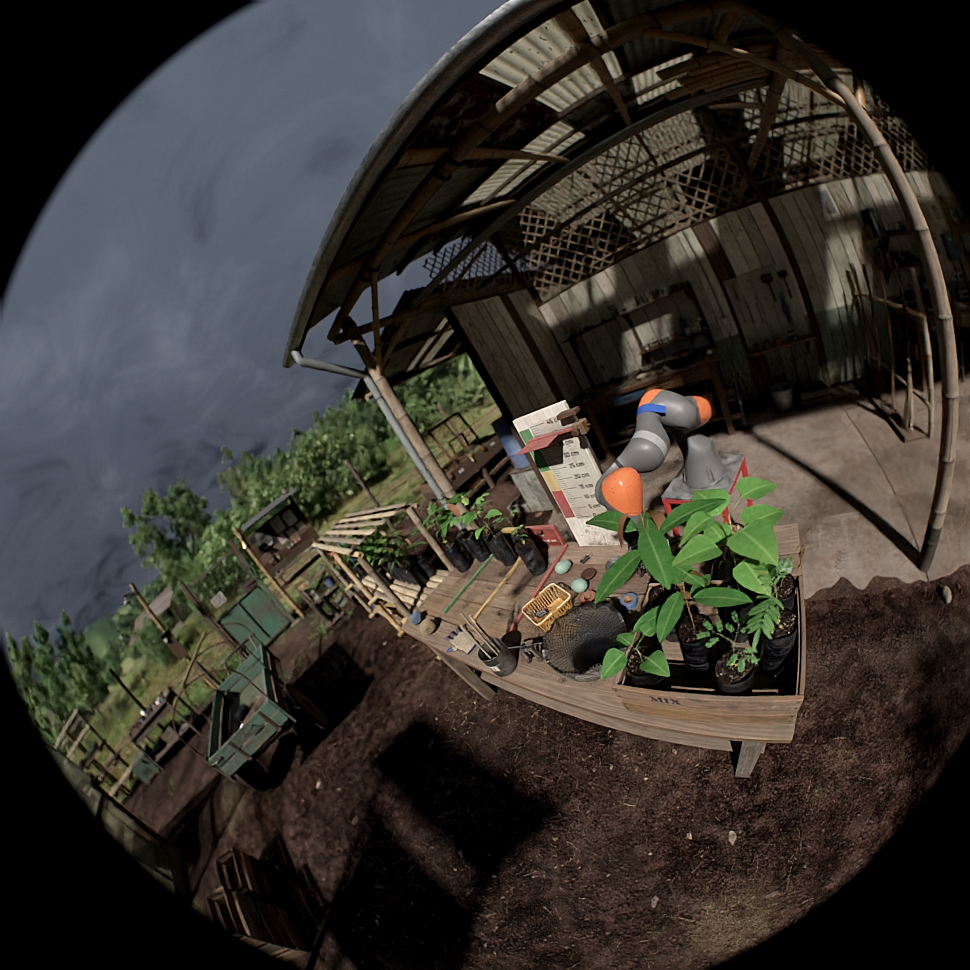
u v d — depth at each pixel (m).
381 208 1.379
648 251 2.770
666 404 1.021
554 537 1.549
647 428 0.989
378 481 15.751
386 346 3.544
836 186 0.955
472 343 3.003
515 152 1.522
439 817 1.049
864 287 1.392
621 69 0.792
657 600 0.736
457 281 3.147
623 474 0.903
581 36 0.343
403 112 0.566
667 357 3.371
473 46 0.333
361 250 1.749
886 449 1.232
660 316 3.143
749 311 2.452
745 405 3.065
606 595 0.616
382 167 0.798
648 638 0.762
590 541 1.414
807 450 1.930
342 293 2.228
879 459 1.250
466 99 0.758
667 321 3.128
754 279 2.241
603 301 3.427
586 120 1.611
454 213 2.489
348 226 1.062
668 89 1.231
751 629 0.400
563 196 3.381
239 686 2.175
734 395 3.096
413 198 1.217
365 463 13.983
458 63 0.398
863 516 1.129
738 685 0.418
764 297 2.278
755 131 0.898
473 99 0.784
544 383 3.719
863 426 1.570
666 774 0.859
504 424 3.458
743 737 0.416
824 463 1.690
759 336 2.542
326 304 2.122
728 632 0.639
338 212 0.956
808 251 1.669
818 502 1.501
